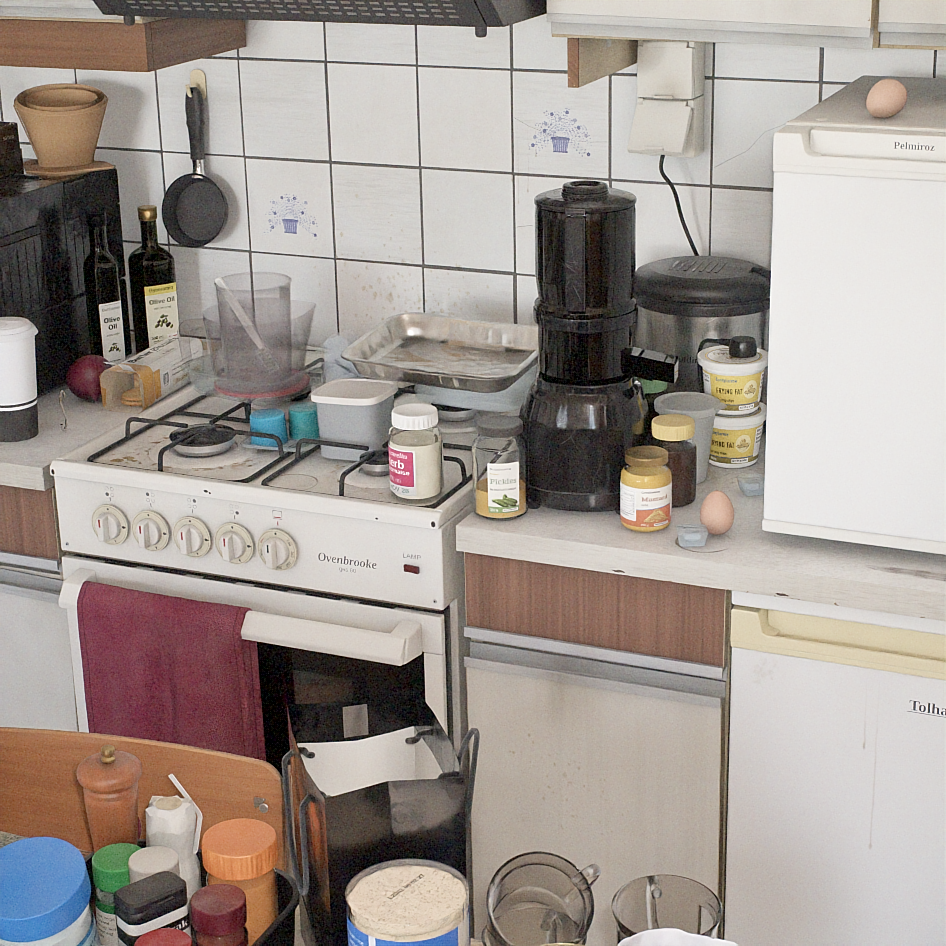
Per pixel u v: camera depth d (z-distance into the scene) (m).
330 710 1.717
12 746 2.114
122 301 3.172
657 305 2.704
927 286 2.213
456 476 2.647
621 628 2.452
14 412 2.810
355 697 2.622
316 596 2.597
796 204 2.244
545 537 2.432
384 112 3.000
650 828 2.531
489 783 2.611
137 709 2.683
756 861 2.478
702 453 2.580
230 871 1.685
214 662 2.619
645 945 1.477
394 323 2.880
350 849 1.582
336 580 2.576
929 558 2.341
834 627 2.359
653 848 2.539
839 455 2.321
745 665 2.394
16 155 3.054
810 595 2.310
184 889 1.649
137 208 3.124
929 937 2.412
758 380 2.619
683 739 2.468
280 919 1.707
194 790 2.066
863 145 2.215
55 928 1.590
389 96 2.988
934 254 2.198
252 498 2.578
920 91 2.465
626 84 2.829
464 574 2.575
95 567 2.730
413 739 1.703
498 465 2.455
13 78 3.256
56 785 2.112
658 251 2.892
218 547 2.626
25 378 2.803
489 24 2.426
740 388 2.609
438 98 2.956
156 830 1.762
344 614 2.583
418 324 2.883
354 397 2.679
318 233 3.115
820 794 2.410
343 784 1.743
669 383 2.729
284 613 2.623
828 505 2.347
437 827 1.597
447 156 2.981
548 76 2.873
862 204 2.213
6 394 2.797
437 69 2.941
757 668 2.389
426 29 2.928
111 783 1.728
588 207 2.380
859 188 2.208
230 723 2.645
